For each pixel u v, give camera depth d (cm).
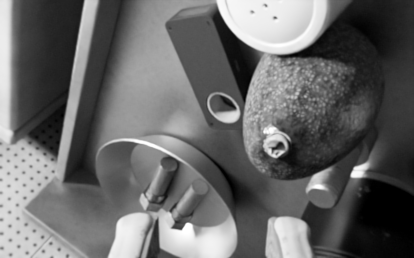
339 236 29.6
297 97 20.4
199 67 32.8
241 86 32.4
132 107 42.6
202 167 38.8
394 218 30.4
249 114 21.4
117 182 47.3
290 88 20.7
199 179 42.4
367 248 28.7
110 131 46.8
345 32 23.6
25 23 37.9
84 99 41.4
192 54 32.4
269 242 16.2
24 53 40.7
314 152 20.1
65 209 50.9
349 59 22.1
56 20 41.9
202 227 47.5
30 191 52.4
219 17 30.2
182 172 43.2
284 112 20.0
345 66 21.7
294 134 19.6
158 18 34.4
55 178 52.4
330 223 30.8
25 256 48.5
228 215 43.9
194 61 32.7
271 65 22.5
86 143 50.6
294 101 20.3
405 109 29.0
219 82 32.7
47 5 39.1
